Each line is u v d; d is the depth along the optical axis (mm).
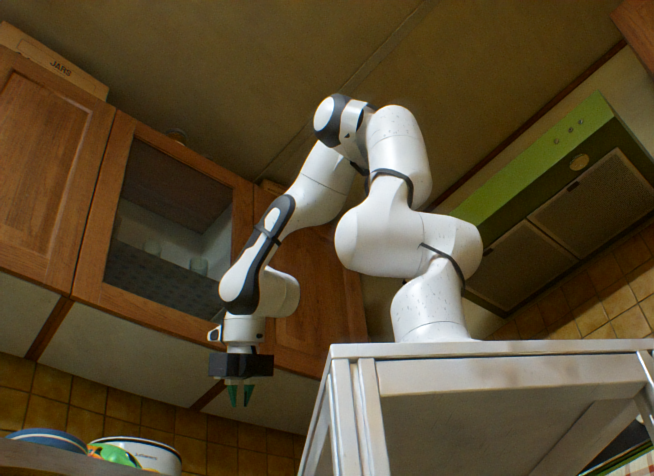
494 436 742
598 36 2228
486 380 561
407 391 524
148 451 1205
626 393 644
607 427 709
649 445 983
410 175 970
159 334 1456
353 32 1977
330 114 1076
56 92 1533
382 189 942
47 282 1232
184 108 2023
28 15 1615
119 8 1687
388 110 1060
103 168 1551
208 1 1767
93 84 1742
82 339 1394
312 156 1194
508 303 2070
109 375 1529
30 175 1330
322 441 560
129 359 1500
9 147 1317
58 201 1376
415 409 548
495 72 2237
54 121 1477
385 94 2190
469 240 950
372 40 2016
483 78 2243
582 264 2012
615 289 1900
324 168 1181
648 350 664
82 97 1610
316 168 1182
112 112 1688
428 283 840
